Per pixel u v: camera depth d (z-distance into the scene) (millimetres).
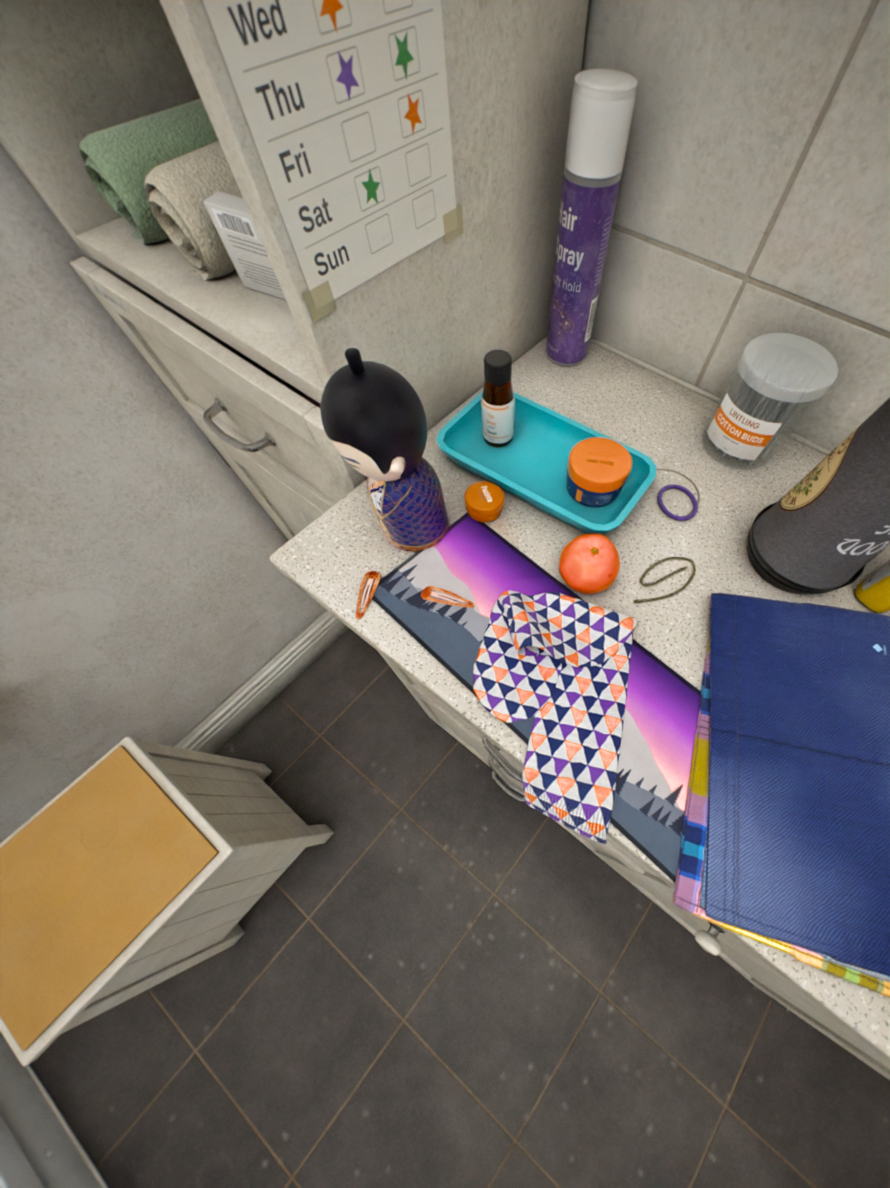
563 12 280
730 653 314
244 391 385
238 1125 829
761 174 305
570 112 304
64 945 568
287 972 928
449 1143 823
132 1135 821
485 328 401
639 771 287
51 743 747
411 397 252
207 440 650
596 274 382
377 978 926
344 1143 821
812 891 252
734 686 303
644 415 430
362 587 339
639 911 984
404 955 943
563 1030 895
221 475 699
